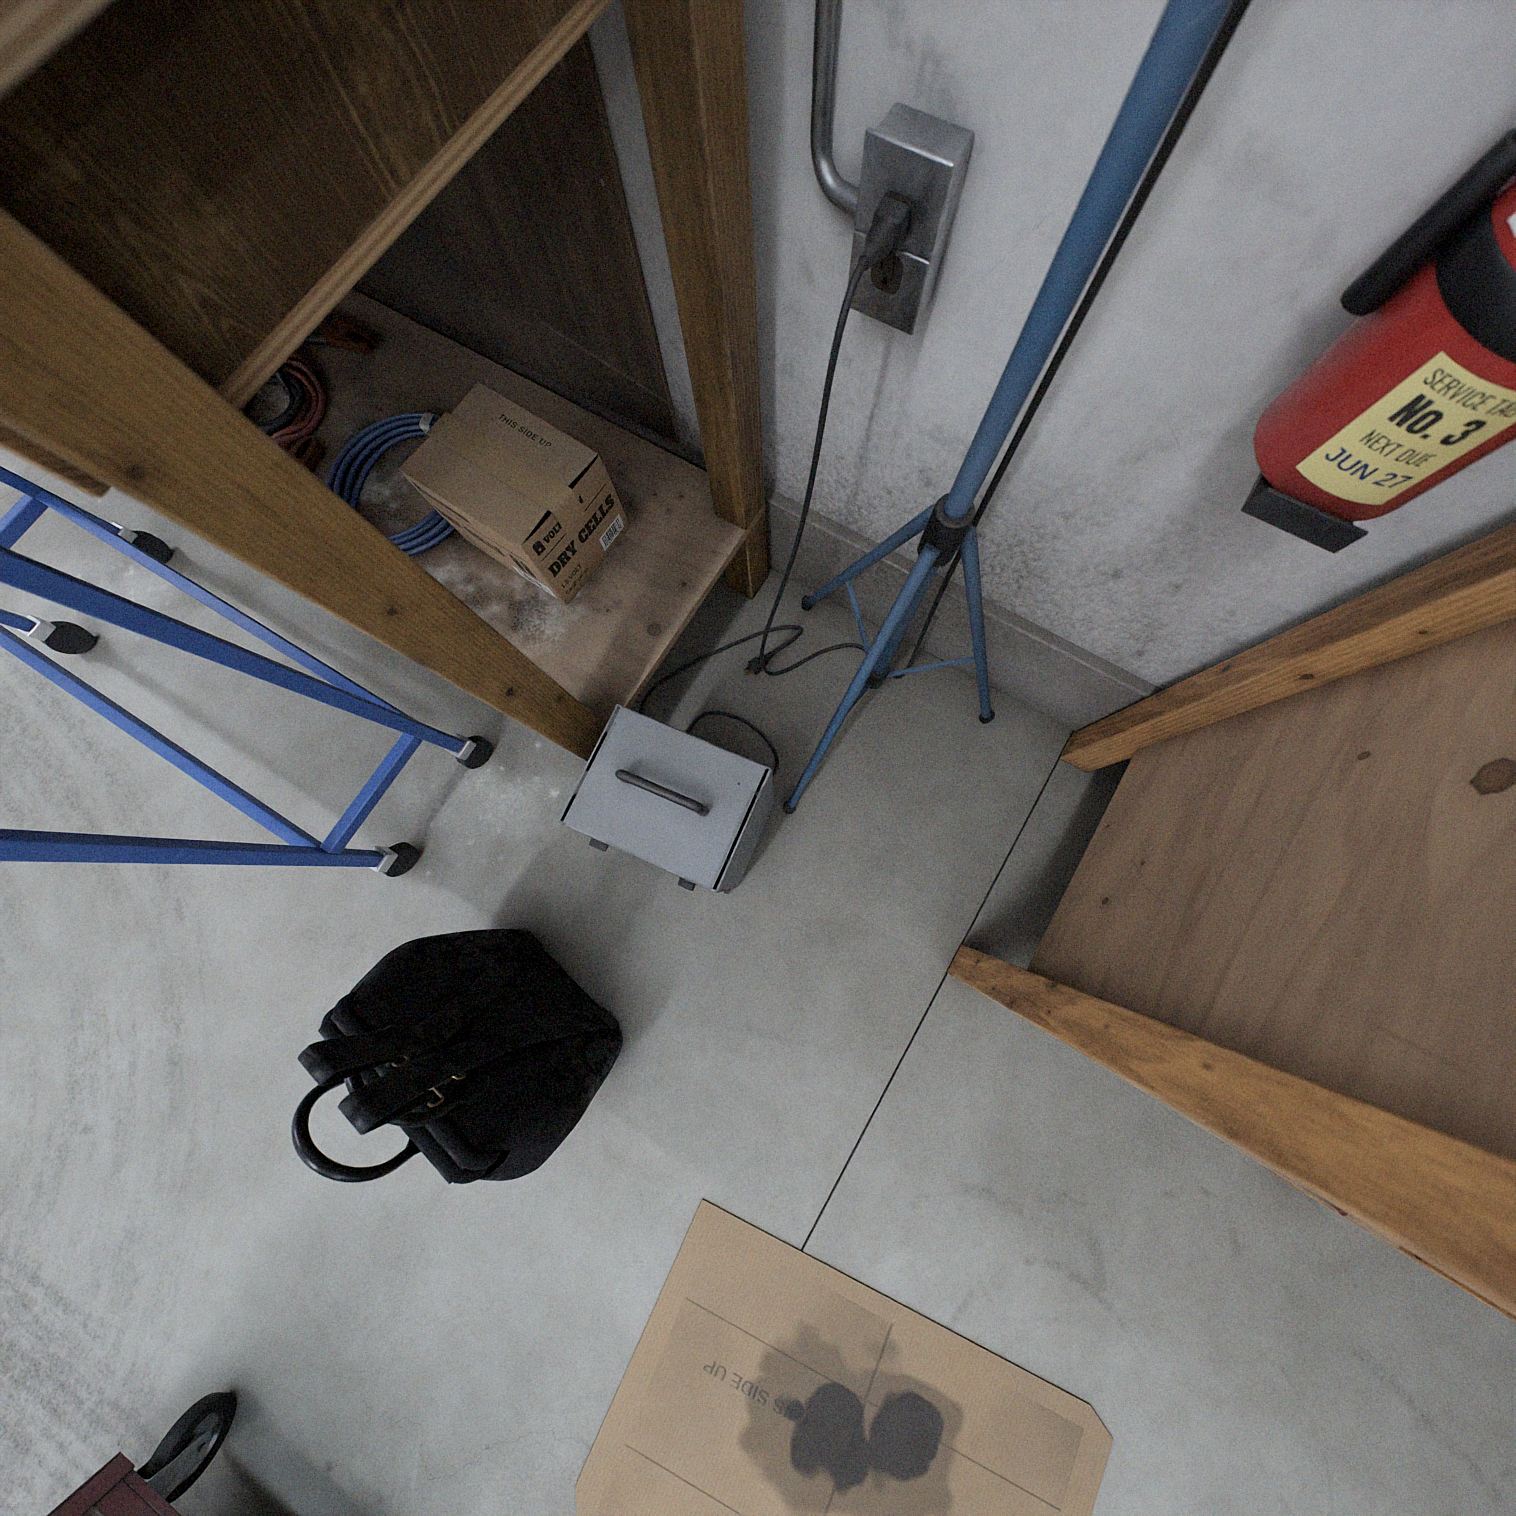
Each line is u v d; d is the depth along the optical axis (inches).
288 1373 32.57
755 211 20.32
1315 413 13.24
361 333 36.23
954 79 14.58
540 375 36.98
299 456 35.15
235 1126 35.41
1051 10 12.75
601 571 32.97
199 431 9.40
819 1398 31.36
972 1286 32.37
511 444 28.02
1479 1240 8.80
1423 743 16.02
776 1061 35.18
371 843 38.89
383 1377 32.38
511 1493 31.06
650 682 40.68
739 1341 32.05
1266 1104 12.94
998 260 17.57
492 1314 32.85
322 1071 17.34
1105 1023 19.48
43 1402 32.67
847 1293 32.37
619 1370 32.08
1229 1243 32.40
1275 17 11.31
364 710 27.88
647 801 25.42
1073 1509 30.00
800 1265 32.73
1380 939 14.18
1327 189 12.85
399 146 11.56
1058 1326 31.84
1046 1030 22.50
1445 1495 29.75
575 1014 32.15
